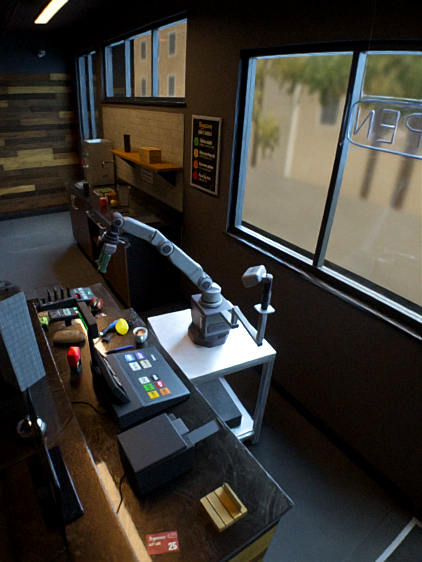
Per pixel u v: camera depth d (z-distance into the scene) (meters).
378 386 1.765
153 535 0.858
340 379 1.986
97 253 4.077
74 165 5.844
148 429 1.010
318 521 1.693
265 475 1.043
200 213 2.871
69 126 5.511
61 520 0.624
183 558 0.812
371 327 1.725
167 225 3.085
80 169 5.937
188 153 2.805
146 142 3.409
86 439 1.117
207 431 1.128
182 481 1.011
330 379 2.055
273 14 1.729
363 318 1.755
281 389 2.479
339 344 1.933
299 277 2.077
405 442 1.683
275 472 1.954
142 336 1.561
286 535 1.626
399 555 1.503
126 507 0.924
